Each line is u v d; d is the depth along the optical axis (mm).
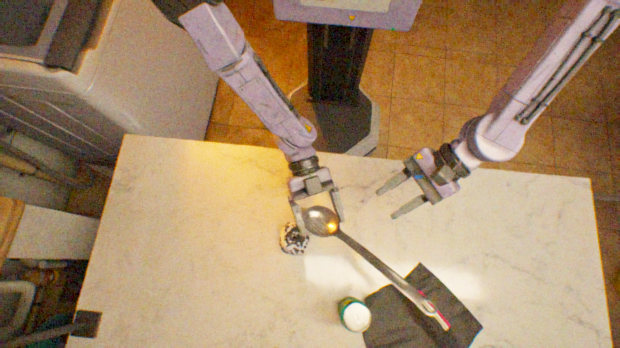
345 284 804
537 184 869
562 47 411
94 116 982
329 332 775
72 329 720
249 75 521
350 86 1353
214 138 1730
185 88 1385
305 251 826
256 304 793
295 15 751
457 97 1785
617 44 1869
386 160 890
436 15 1933
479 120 492
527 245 826
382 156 1695
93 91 863
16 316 1287
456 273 809
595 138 1715
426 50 1868
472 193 864
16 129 1242
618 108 1760
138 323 783
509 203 856
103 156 1470
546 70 428
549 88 438
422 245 828
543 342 765
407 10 699
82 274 1282
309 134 658
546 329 773
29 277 1459
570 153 1693
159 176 883
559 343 765
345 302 721
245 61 498
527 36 1889
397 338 768
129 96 1012
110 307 793
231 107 1781
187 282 808
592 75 1819
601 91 1789
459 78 1817
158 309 791
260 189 871
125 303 795
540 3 1951
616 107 1762
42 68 775
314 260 820
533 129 1731
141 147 906
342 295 797
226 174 883
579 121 1742
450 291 796
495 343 766
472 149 505
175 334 776
